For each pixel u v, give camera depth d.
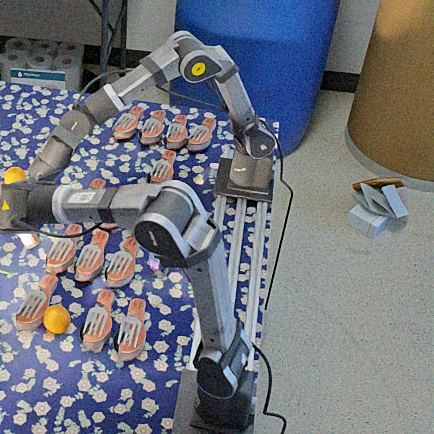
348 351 2.256
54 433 1.241
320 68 2.757
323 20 2.583
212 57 1.421
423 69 2.561
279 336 2.296
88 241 1.585
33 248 1.568
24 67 3.062
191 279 1.062
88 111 1.433
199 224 1.051
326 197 2.790
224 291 1.083
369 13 3.088
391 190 2.643
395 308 2.385
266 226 1.625
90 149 1.827
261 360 2.228
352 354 2.247
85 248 1.523
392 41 2.627
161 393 1.302
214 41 2.628
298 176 2.882
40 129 1.887
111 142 1.849
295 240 2.615
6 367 1.340
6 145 1.836
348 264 2.530
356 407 2.109
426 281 2.475
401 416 2.088
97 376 1.327
